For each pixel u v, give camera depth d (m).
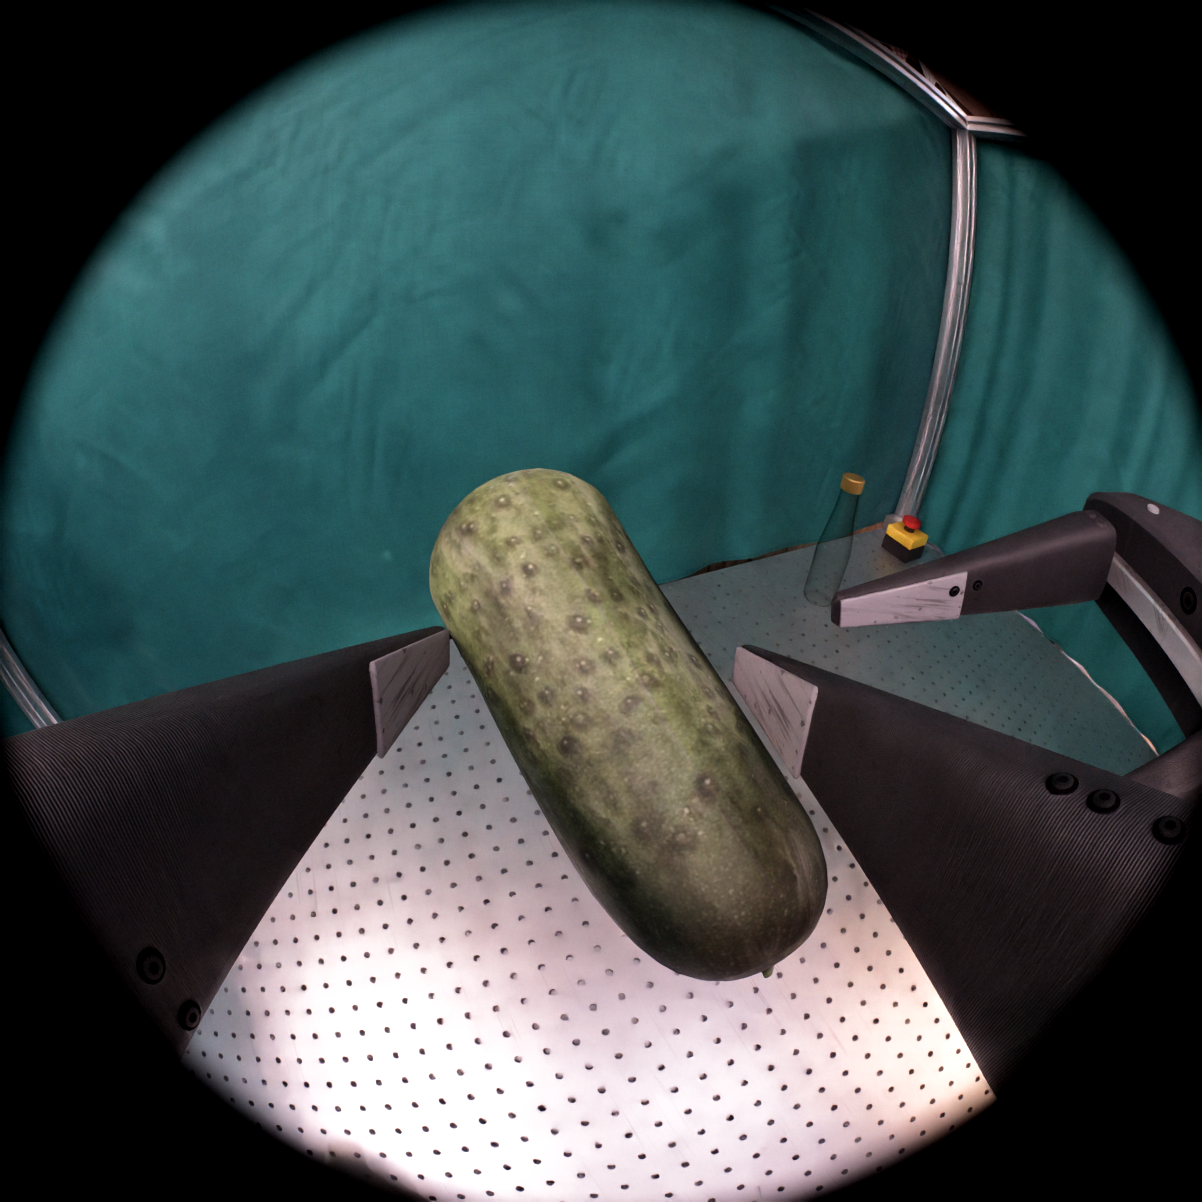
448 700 0.539
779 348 0.565
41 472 0.220
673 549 0.700
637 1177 0.147
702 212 0.408
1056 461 0.536
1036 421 0.553
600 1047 0.250
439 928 0.326
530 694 0.092
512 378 0.464
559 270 0.411
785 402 0.629
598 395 0.524
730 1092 0.210
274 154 0.201
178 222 0.185
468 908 0.345
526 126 0.287
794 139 0.358
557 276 0.414
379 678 0.069
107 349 0.215
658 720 0.086
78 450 0.244
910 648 0.616
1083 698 0.502
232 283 0.268
